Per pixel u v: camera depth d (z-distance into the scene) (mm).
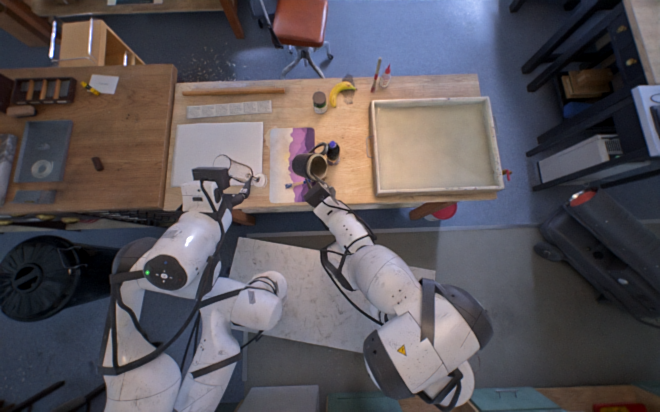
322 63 2114
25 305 1249
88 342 1706
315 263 1045
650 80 1241
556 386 1652
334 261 651
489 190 971
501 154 1959
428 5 2224
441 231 1845
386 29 2177
